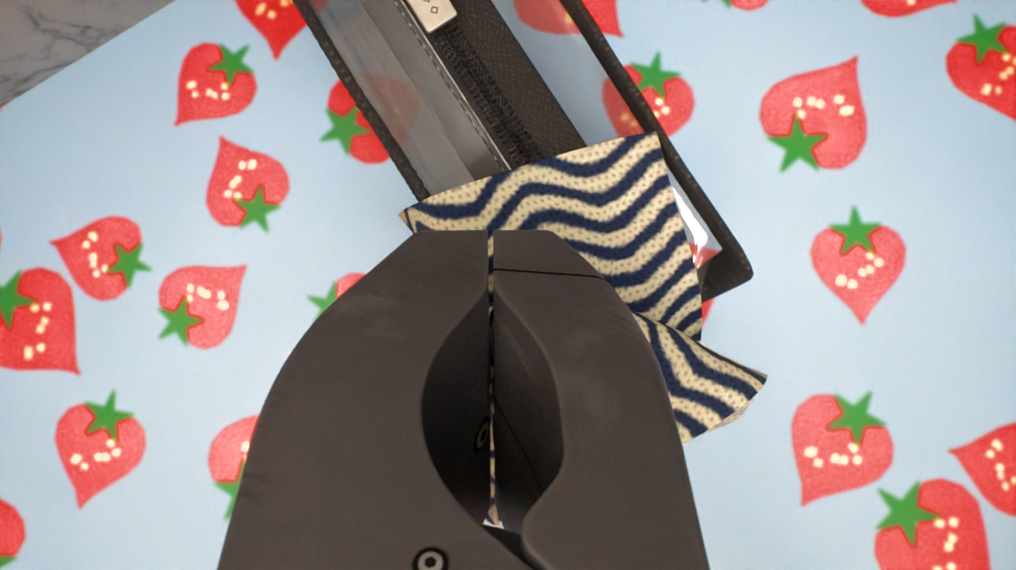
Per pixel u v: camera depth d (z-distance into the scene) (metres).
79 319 0.378
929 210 0.365
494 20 0.254
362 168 0.379
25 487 0.372
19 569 0.368
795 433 0.359
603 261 0.234
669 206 0.237
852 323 0.362
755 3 0.378
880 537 0.353
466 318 0.144
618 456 0.117
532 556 0.106
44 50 0.372
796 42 0.376
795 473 0.357
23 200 0.385
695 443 0.360
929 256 0.363
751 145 0.372
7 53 0.360
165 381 0.373
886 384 0.359
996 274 0.361
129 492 0.369
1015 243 0.362
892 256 0.364
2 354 0.378
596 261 0.233
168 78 0.388
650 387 0.127
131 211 0.382
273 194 0.380
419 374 0.129
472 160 0.250
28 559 0.368
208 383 0.372
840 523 0.354
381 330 0.139
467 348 0.149
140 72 0.389
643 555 0.106
